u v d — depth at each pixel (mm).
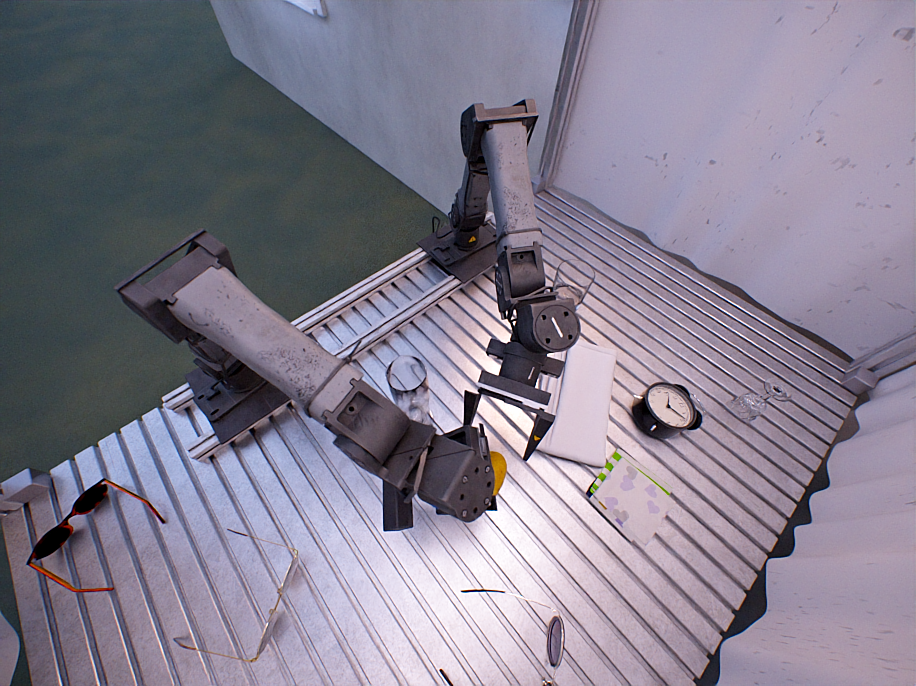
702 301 888
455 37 1402
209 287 322
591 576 576
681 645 531
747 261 863
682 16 701
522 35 1198
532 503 645
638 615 557
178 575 572
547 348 428
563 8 1060
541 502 635
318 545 602
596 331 836
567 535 608
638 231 1282
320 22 2026
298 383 330
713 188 820
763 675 448
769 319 860
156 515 606
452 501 326
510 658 521
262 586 565
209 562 582
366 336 793
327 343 812
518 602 557
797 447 693
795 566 536
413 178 2215
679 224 916
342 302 837
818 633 448
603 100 892
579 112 949
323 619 544
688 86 750
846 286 740
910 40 526
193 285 318
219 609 553
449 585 568
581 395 693
